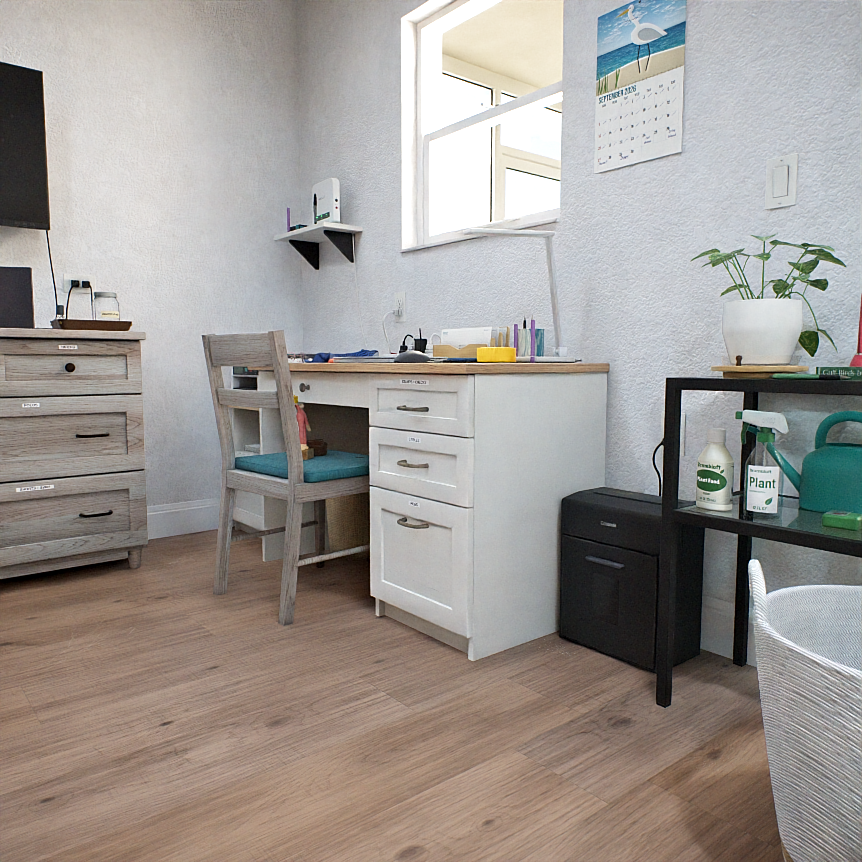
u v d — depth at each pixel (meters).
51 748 1.390
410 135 2.779
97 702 1.579
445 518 1.816
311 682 1.677
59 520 2.405
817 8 1.577
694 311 1.848
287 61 3.289
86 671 1.737
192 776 1.296
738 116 1.729
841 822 0.839
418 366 1.834
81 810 1.198
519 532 1.869
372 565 2.090
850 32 1.530
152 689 1.641
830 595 1.081
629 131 1.961
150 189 2.947
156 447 3.039
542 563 1.936
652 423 1.965
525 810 1.198
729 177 1.755
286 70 3.289
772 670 0.910
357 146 2.990
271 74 3.244
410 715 1.520
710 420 1.832
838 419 1.495
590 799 1.228
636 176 1.958
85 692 1.627
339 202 2.973
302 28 3.278
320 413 2.800
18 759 1.352
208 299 3.135
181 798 1.231
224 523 2.303
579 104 2.093
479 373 1.726
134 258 2.927
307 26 3.243
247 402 2.100
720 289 1.790
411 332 2.779
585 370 1.976
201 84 3.048
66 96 2.728
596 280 2.083
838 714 0.823
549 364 1.881
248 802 1.220
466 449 1.739
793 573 1.691
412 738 1.427
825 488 1.475
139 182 2.918
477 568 1.782
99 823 1.164
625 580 1.760
